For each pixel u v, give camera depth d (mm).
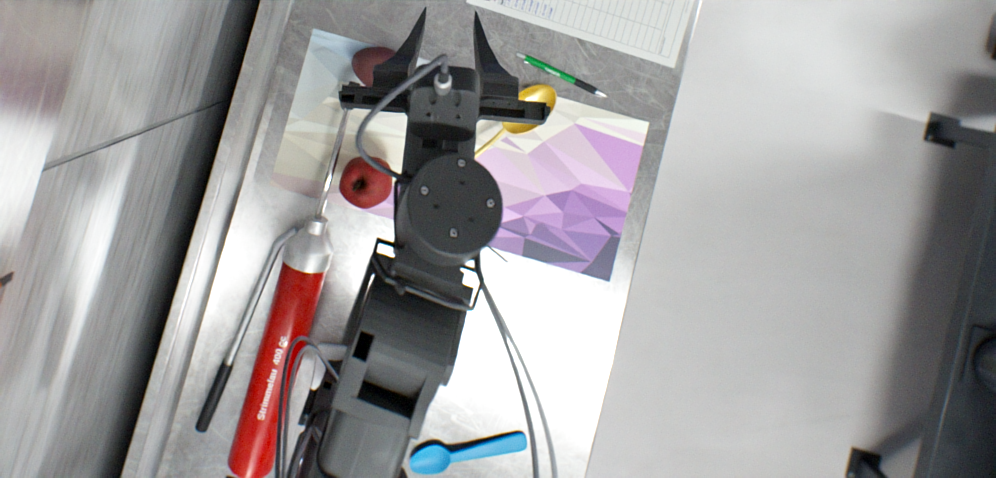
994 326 1521
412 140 489
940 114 1771
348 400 404
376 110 391
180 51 691
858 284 1760
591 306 863
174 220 832
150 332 866
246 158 855
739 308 1755
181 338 787
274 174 864
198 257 763
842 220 1765
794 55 1779
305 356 858
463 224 394
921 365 1754
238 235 862
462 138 442
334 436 409
